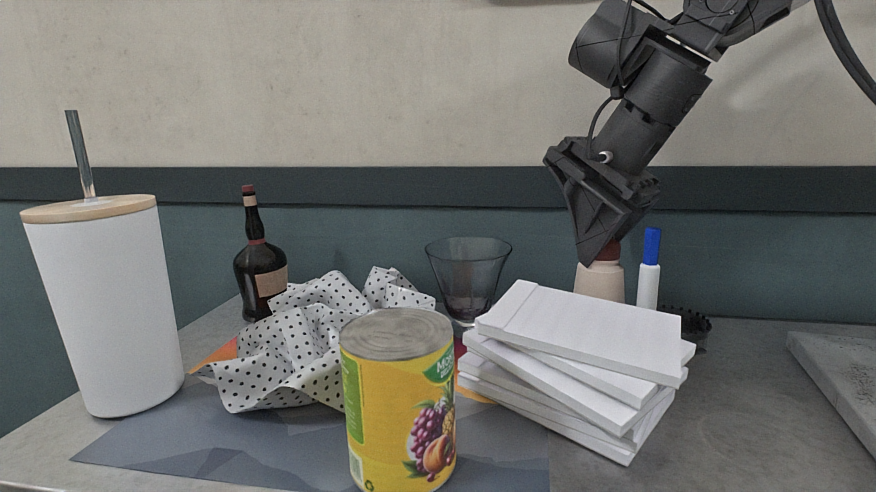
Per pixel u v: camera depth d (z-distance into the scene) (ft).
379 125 1.878
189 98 2.001
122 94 2.055
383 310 1.106
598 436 1.084
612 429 0.971
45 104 2.140
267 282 1.783
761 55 1.575
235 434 1.178
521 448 1.108
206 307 2.261
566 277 1.893
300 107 1.920
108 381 1.210
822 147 1.610
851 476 1.006
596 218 1.494
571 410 1.114
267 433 1.180
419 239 1.969
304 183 1.977
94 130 2.127
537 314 1.277
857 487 0.977
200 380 1.427
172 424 1.223
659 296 1.843
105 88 2.063
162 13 1.927
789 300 1.757
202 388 1.384
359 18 1.787
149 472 1.060
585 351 1.101
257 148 2.001
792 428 1.161
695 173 1.684
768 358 1.490
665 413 1.229
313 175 1.960
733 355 1.513
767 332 1.664
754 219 1.708
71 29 2.022
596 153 1.469
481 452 1.097
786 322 1.739
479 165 1.844
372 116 1.874
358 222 2.001
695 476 1.015
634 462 1.060
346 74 1.850
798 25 1.535
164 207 2.162
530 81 1.731
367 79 1.840
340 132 1.915
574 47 1.426
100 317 1.165
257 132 1.982
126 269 1.179
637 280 1.843
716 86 1.623
